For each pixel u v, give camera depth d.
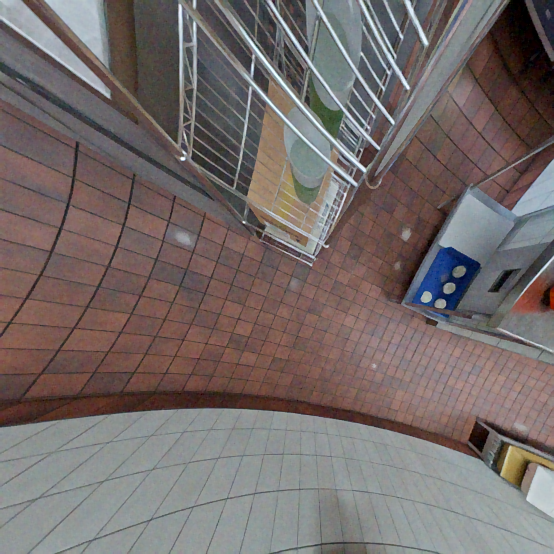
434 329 1.951
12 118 0.989
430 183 1.550
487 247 1.535
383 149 0.172
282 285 1.365
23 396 1.167
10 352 1.116
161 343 1.235
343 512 1.093
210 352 1.325
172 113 0.469
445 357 2.085
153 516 0.876
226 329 1.319
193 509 0.905
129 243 1.101
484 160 1.642
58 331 1.127
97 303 1.128
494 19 0.112
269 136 0.590
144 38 0.419
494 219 1.484
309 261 1.387
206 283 1.221
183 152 0.431
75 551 0.811
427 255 1.430
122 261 1.110
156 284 1.160
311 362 1.593
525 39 1.518
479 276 0.983
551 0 1.315
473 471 2.033
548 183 1.573
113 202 1.063
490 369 2.304
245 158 0.759
